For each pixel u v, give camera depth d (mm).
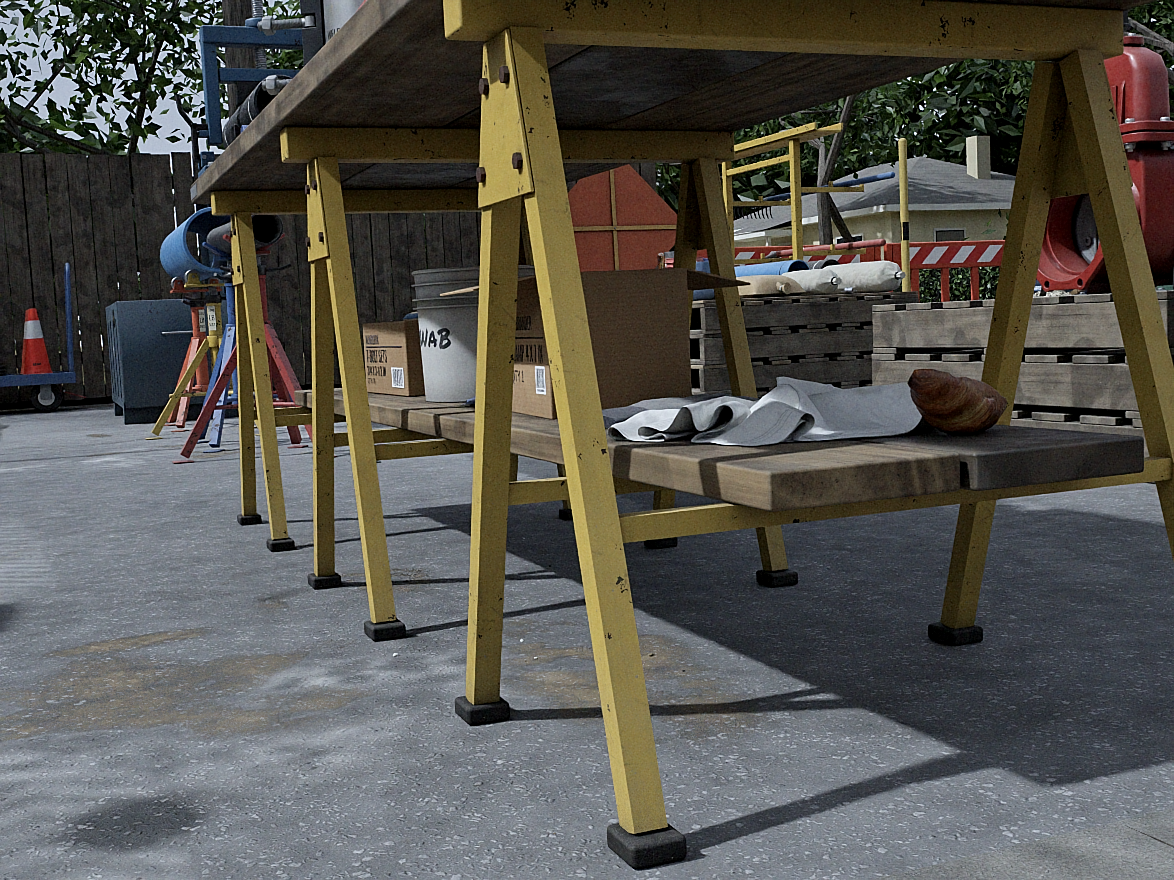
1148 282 1414
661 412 1539
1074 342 3307
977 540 1692
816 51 1383
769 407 1387
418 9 1329
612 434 1473
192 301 6693
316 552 2308
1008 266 1581
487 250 1318
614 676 1109
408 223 10517
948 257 12161
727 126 2263
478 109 1973
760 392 5394
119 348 7134
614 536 1136
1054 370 3380
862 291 5725
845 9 1348
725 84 1849
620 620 1121
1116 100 3837
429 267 10604
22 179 9466
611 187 10358
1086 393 3283
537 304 1863
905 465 1172
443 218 10622
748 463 1187
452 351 2352
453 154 2128
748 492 1154
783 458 1214
